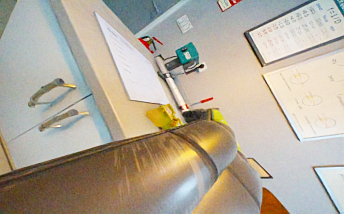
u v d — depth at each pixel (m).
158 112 0.186
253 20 0.550
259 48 0.551
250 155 0.638
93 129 0.179
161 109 0.181
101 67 0.144
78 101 0.187
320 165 0.530
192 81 0.707
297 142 0.550
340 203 0.517
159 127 0.217
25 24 0.216
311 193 0.557
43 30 0.195
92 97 0.169
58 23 0.175
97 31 0.177
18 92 0.276
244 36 0.573
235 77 0.613
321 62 0.478
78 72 0.173
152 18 0.753
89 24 0.166
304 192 0.567
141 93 0.205
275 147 0.588
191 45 0.398
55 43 0.186
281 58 0.520
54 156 0.248
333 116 0.487
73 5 0.153
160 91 0.330
